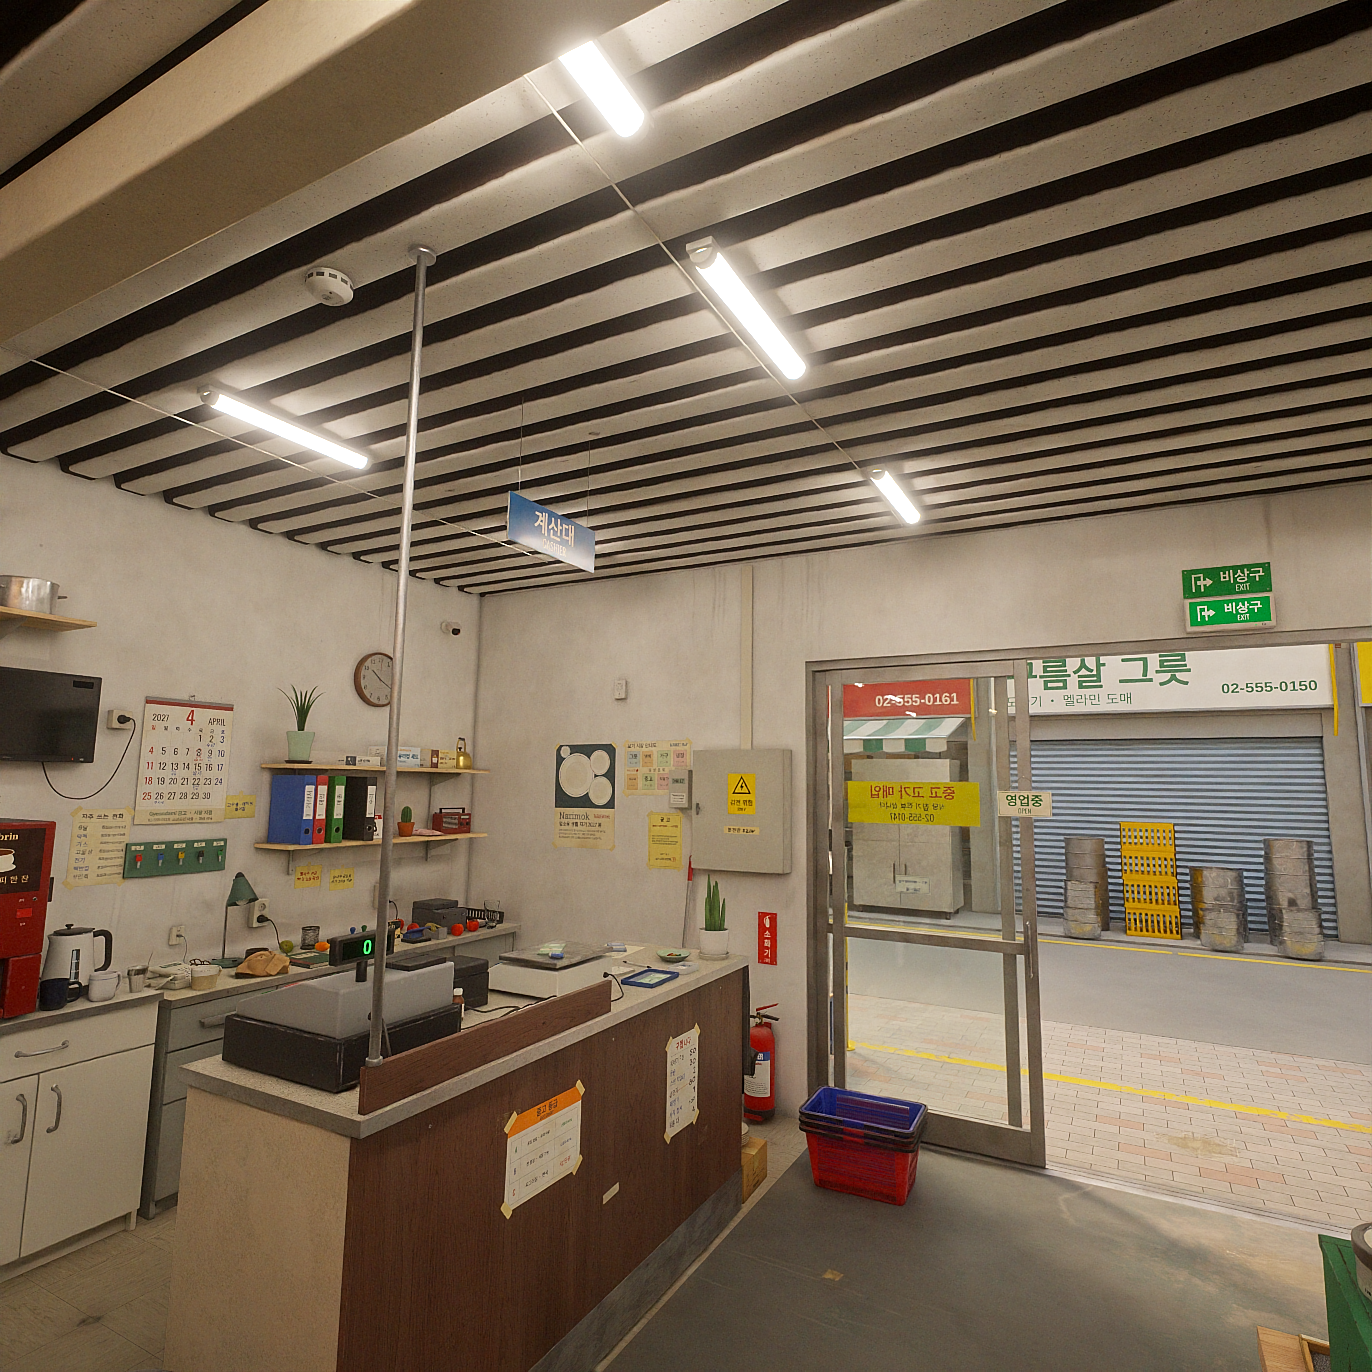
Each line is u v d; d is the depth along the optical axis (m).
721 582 4.394
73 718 3.093
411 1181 1.675
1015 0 1.226
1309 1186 3.269
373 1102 1.597
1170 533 3.400
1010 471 3.036
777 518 3.619
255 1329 1.634
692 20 1.265
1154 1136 3.722
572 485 3.243
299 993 1.778
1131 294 1.947
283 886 3.920
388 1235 1.618
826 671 4.123
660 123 1.463
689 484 3.214
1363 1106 4.118
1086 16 1.285
